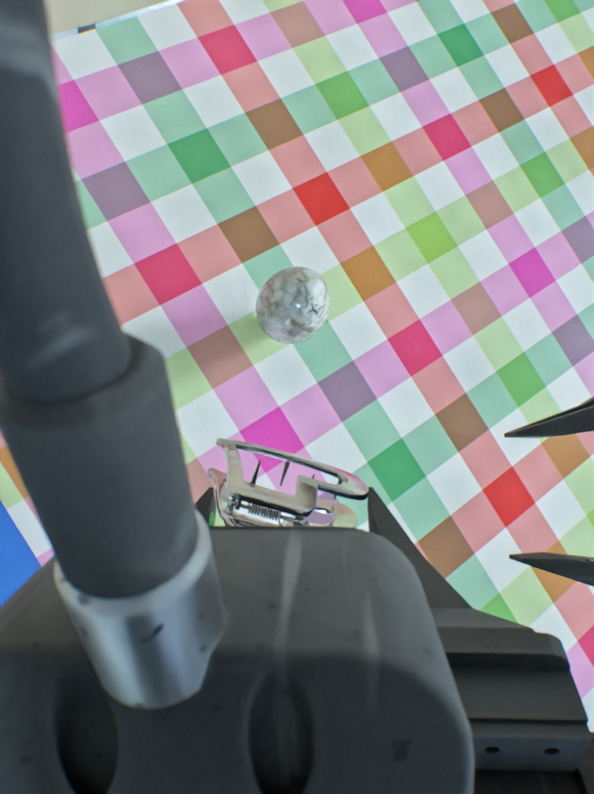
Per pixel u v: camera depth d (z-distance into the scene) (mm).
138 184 453
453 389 499
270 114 497
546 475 510
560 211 569
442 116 549
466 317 516
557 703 118
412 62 550
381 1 552
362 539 65
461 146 549
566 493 513
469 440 495
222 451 434
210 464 430
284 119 500
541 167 572
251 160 484
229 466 183
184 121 473
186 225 458
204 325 448
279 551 62
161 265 447
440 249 521
